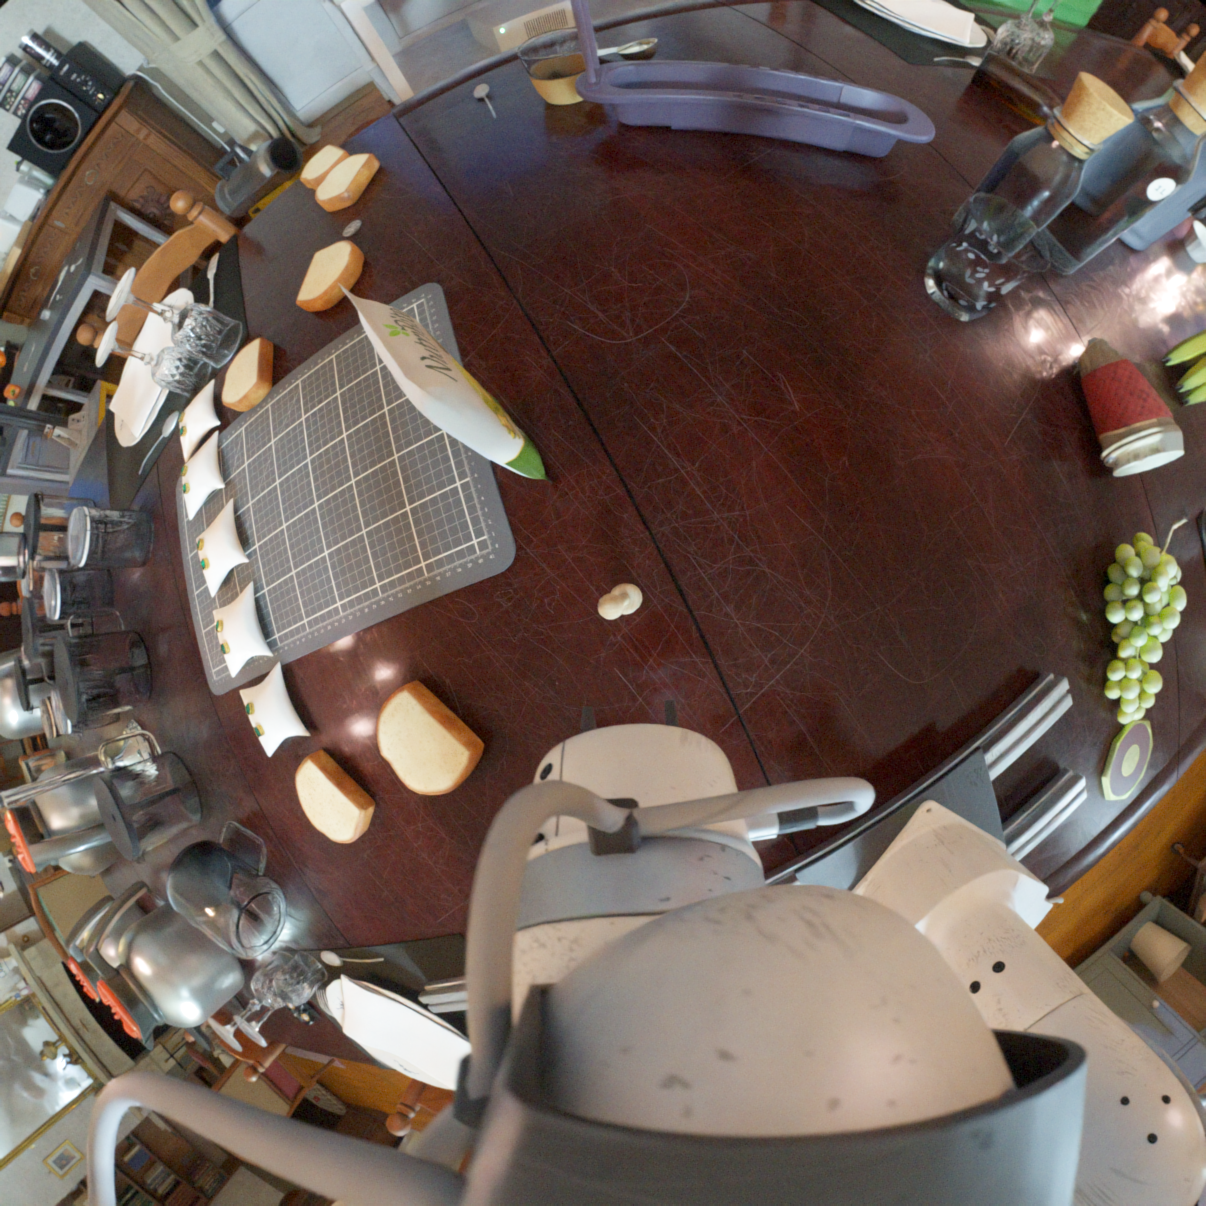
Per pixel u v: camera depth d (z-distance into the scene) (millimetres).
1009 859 197
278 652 360
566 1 533
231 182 833
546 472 311
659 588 306
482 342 309
